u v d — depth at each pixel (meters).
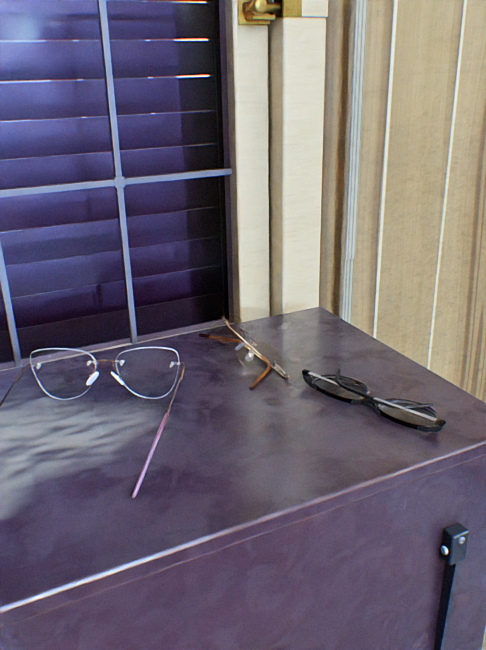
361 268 0.840
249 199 0.753
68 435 0.503
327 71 0.722
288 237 0.760
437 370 0.973
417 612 0.532
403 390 0.561
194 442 0.490
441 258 0.898
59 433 0.506
